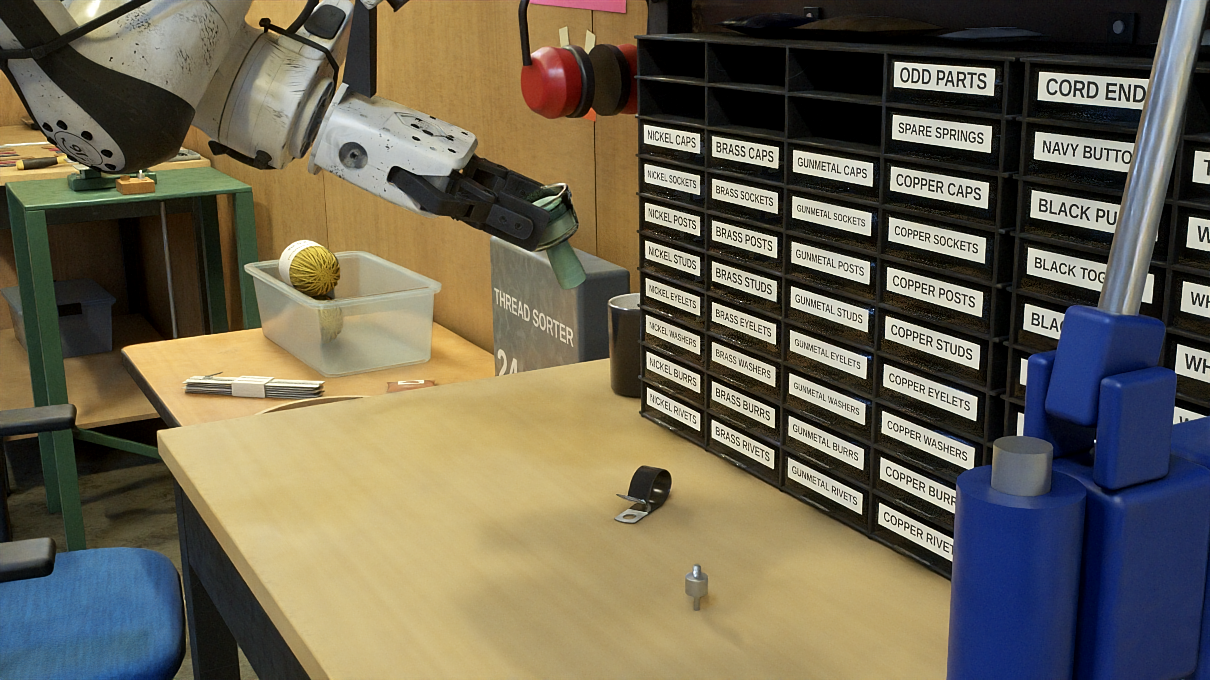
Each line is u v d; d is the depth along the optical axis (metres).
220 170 3.700
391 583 1.002
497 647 0.903
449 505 1.149
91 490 3.743
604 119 1.735
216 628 1.384
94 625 1.919
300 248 2.166
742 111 1.203
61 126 0.839
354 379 2.018
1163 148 0.471
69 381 4.201
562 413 1.385
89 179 3.231
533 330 1.747
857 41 1.090
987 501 0.469
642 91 1.286
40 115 0.845
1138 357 0.481
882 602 0.958
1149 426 0.475
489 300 2.153
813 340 1.094
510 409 1.401
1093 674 0.495
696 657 0.885
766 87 1.124
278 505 1.156
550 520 1.113
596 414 1.380
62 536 3.434
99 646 1.854
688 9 1.482
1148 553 0.487
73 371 4.309
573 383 1.486
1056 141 0.842
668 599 0.968
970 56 0.896
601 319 1.621
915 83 0.947
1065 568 0.471
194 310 4.291
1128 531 0.479
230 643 1.395
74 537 3.228
